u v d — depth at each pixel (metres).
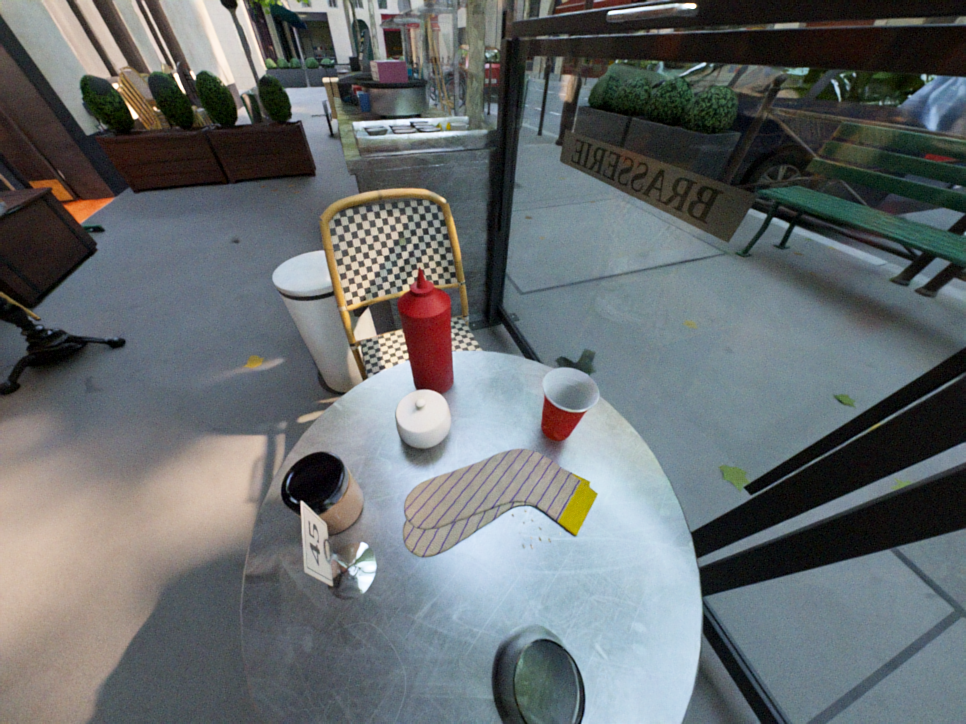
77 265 2.369
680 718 0.290
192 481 1.185
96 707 0.770
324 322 1.174
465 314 1.218
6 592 0.933
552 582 0.366
